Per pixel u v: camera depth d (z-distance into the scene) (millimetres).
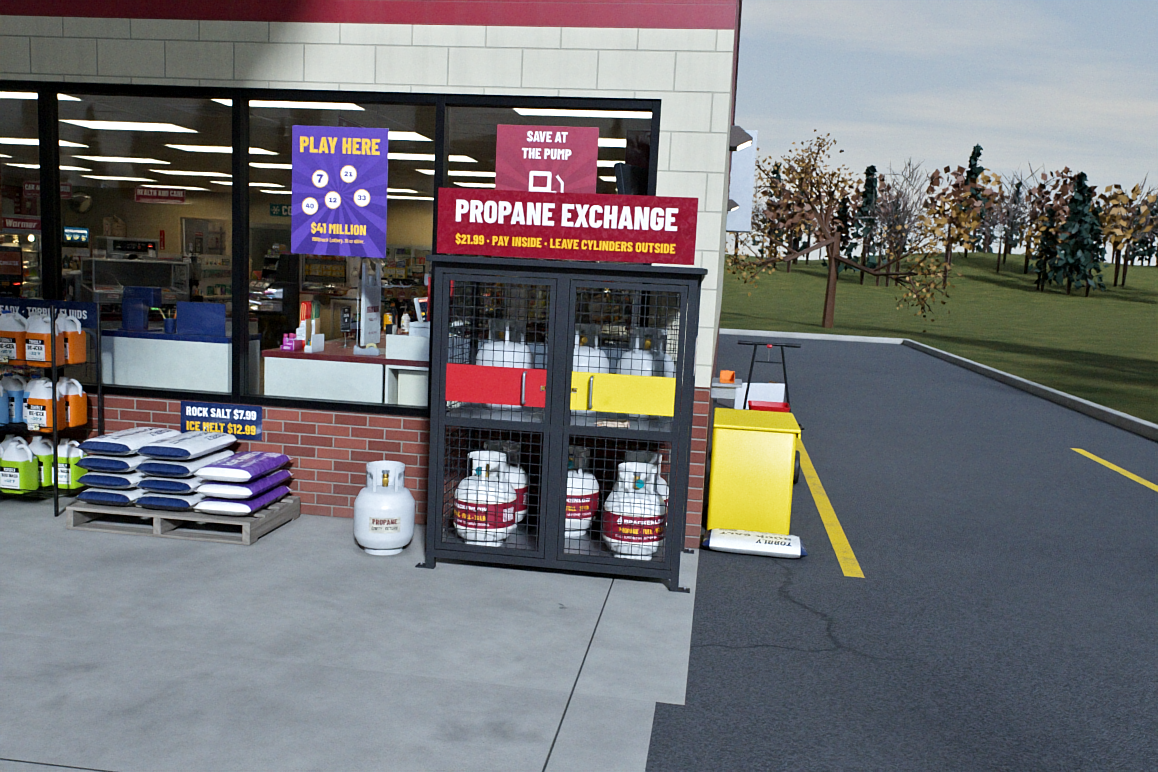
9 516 5430
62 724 3122
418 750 3056
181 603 4223
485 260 4578
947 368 18215
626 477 4931
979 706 3587
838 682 3731
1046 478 8004
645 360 4975
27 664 3551
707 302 5263
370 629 4027
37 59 5647
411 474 5623
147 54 5549
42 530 5196
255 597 4337
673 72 5145
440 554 4838
